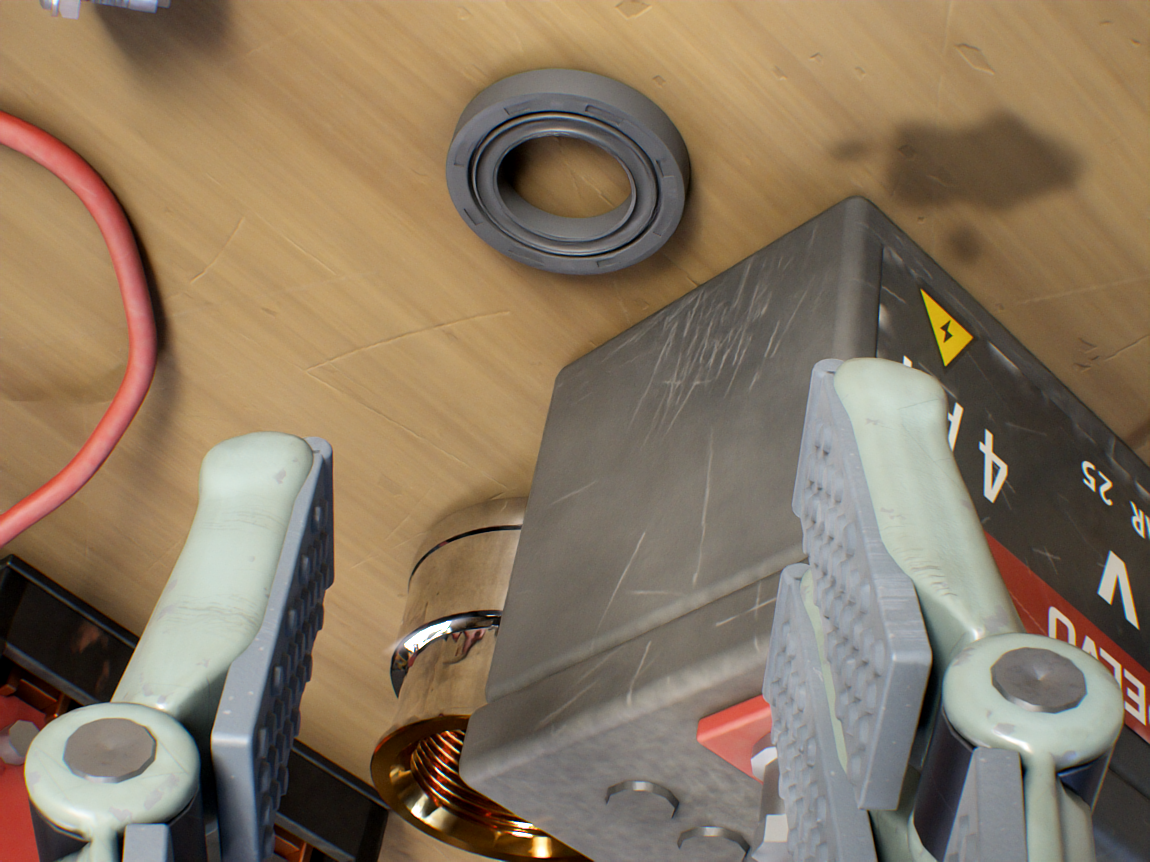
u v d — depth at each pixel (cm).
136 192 31.4
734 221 29.9
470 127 28.3
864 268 27.8
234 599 17.0
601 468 29.7
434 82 28.6
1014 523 27.8
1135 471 31.8
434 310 32.5
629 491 28.6
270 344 33.8
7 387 35.9
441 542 35.9
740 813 26.9
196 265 32.5
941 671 15.8
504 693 28.1
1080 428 30.8
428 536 36.5
